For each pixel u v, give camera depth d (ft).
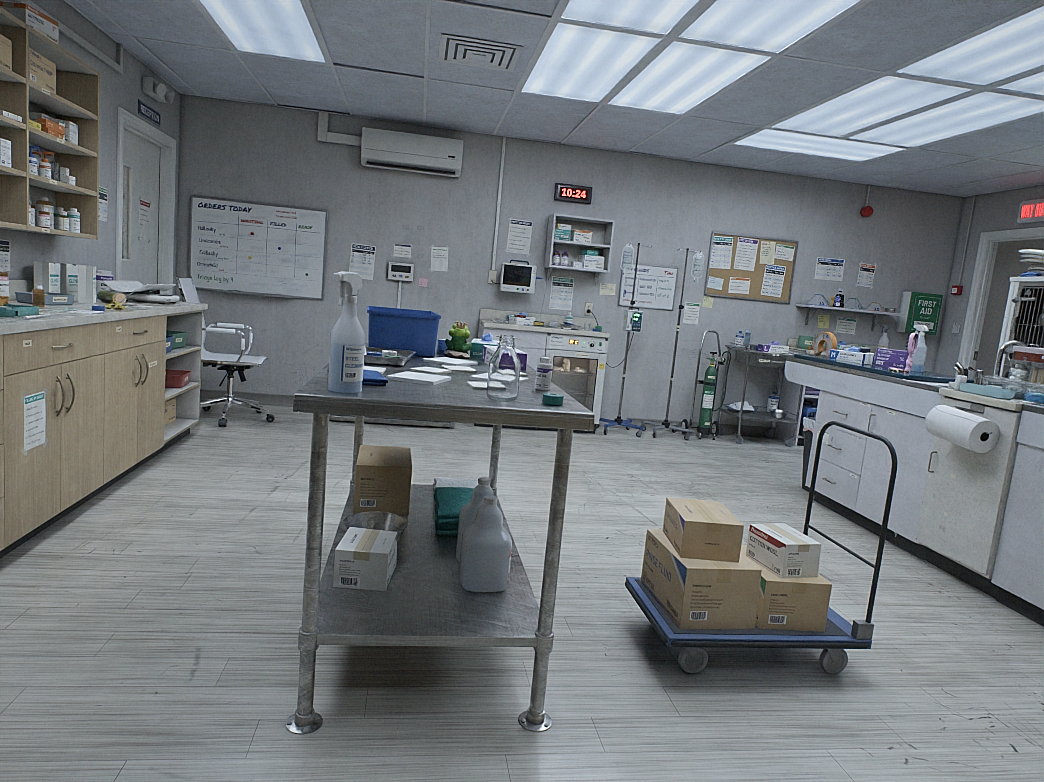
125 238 16.345
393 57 13.892
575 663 7.405
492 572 6.948
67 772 5.178
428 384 6.545
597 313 21.002
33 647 6.751
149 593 8.058
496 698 6.634
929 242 22.313
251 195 19.030
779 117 15.431
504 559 6.972
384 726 6.060
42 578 8.176
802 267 21.782
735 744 6.275
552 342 19.358
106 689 6.208
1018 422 9.941
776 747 6.288
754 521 13.107
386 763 5.599
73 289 12.416
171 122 17.887
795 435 20.865
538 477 14.791
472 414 5.623
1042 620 9.585
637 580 8.478
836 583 10.381
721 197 21.048
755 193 21.191
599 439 19.445
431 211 19.818
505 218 20.163
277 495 11.989
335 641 5.887
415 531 8.506
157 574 8.561
